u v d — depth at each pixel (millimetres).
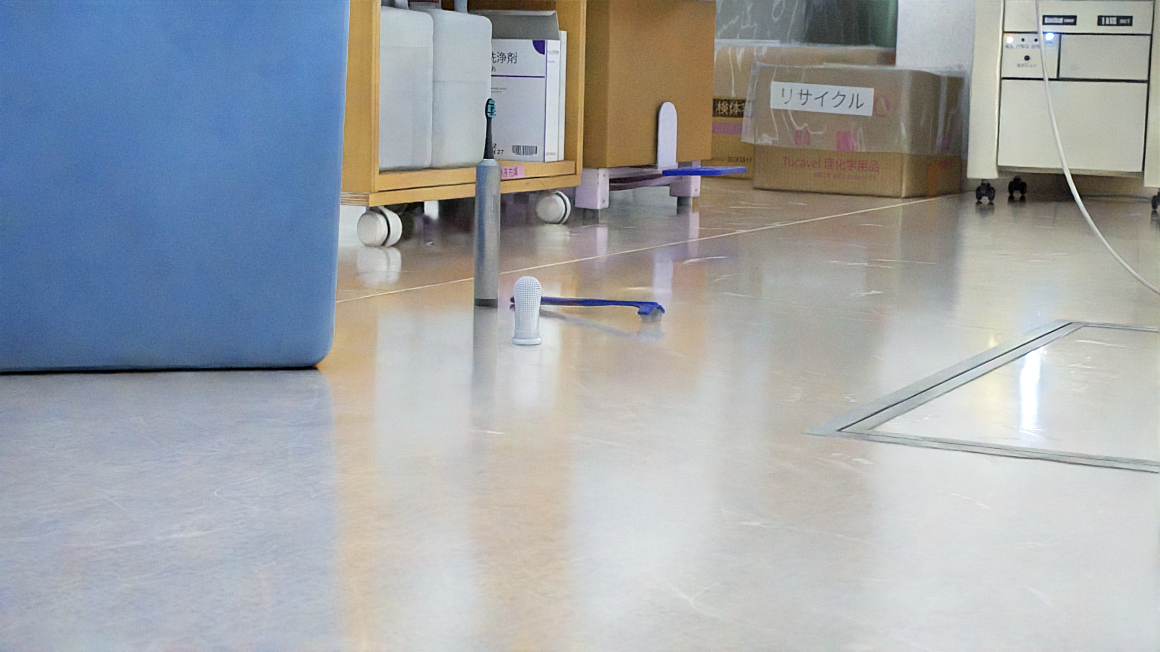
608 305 1813
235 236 1427
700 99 3232
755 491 1084
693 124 3214
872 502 1064
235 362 1447
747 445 1216
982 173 3543
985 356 1614
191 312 1427
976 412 1354
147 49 1390
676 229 2803
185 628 800
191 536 952
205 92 1405
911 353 1629
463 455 1163
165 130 1402
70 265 1400
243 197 1424
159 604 833
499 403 1343
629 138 3001
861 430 1269
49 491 1042
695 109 3216
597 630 811
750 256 2430
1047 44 3470
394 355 1549
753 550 952
